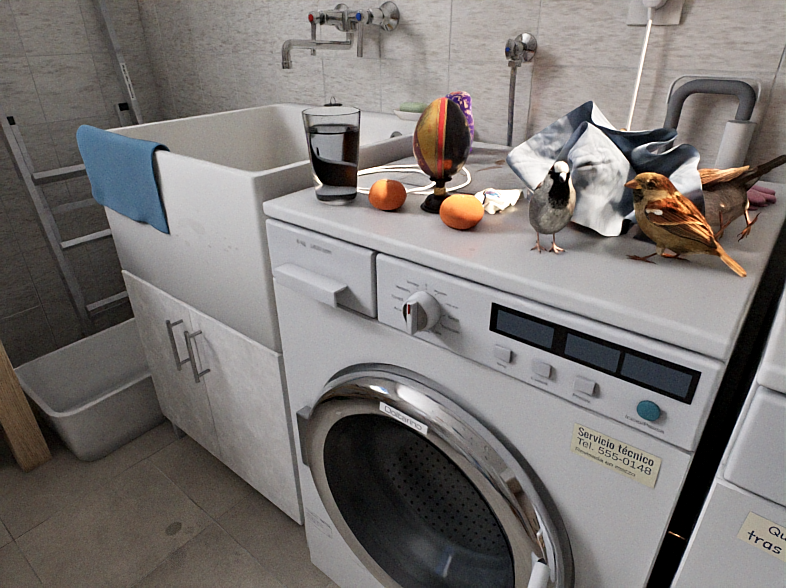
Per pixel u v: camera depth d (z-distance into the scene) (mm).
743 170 544
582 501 573
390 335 677
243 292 902
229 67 1611
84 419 1357
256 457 1139
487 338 568
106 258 1972
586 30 932
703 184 571
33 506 1307
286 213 719
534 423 575
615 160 601
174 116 1920
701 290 485
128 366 1754
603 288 492
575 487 572
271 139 1447
